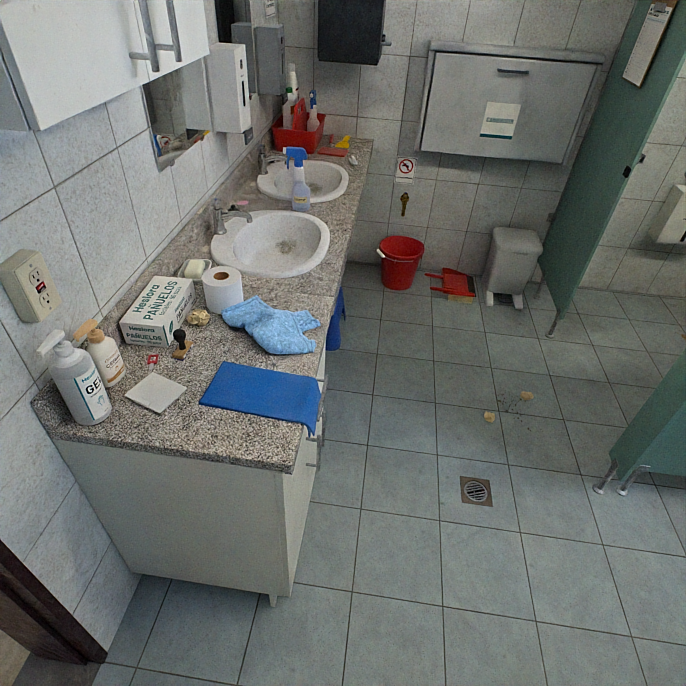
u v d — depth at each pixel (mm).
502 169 2637
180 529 1198
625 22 2137
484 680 1355
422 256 3069
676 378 1471
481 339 2579
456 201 2795
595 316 2804
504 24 2201
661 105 1787
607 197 2122
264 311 1237
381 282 2977
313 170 2261
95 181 1037
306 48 2375
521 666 1387
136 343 1188
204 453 950
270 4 2133
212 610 1462
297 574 1559
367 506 1764
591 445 2043
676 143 2434
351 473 1873
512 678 1362
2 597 995
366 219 2949
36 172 862
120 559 1370
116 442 966
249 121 1714
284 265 1777
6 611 1064
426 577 1573
